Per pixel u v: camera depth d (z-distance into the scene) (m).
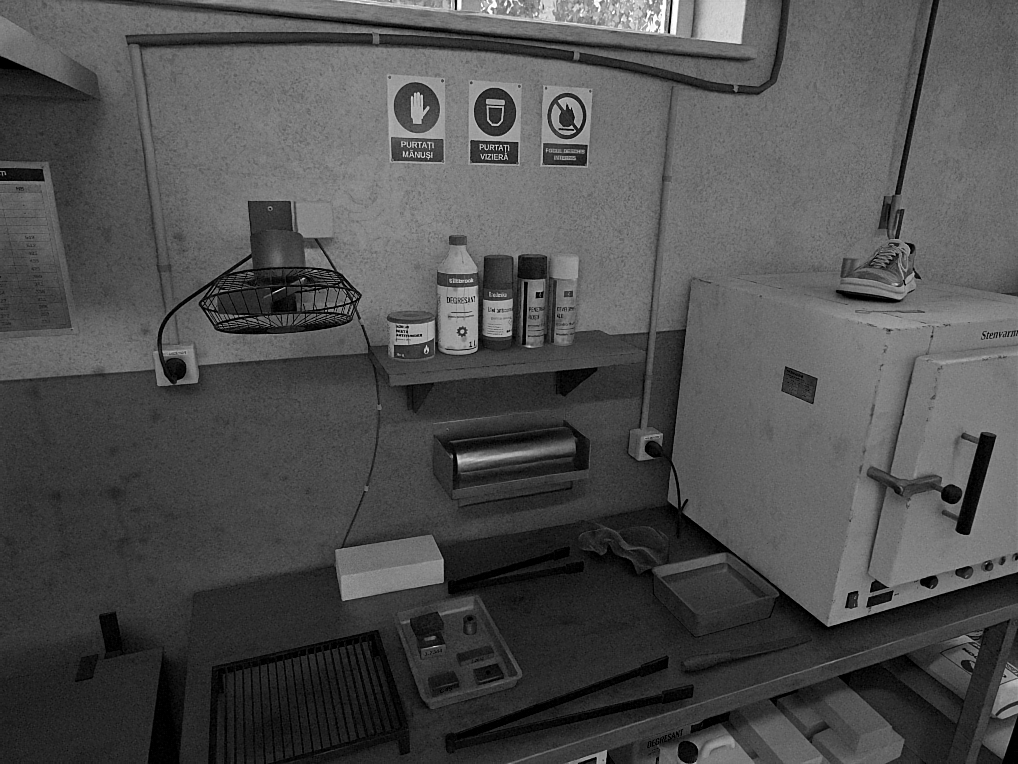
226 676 1.185
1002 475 1.339
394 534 1.651
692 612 1.368
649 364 1.755
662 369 1.799
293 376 1.444
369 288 1.447
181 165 1.250
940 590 1.493
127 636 1.482
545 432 1.624
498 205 1.497
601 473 1.829
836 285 1.628
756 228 1.773
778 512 1.484
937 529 1.313
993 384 1.240
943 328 1.236
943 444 1.239
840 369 1.291
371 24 1.300
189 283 1.315
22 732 1.174
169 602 1.494
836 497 1.329
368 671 1.205
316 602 1.468
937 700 2.075
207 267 1.318
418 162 1.403
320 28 1.266
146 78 1.191
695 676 1.282
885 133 1.836
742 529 1.602
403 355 1.373
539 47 1.407
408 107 1.363
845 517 1.313
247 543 1.519
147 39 1.157
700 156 1.647
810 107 1.721
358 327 1.464
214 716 1.099
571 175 1.539
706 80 1.591
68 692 1.264
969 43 1.848
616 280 1.665
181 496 1.434
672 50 1.508
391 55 1.325
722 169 1.681
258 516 1.510
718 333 1.617
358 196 1.382
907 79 1.808
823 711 1.937
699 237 1.716
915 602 1.521
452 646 1.340
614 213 1.608
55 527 1.360
